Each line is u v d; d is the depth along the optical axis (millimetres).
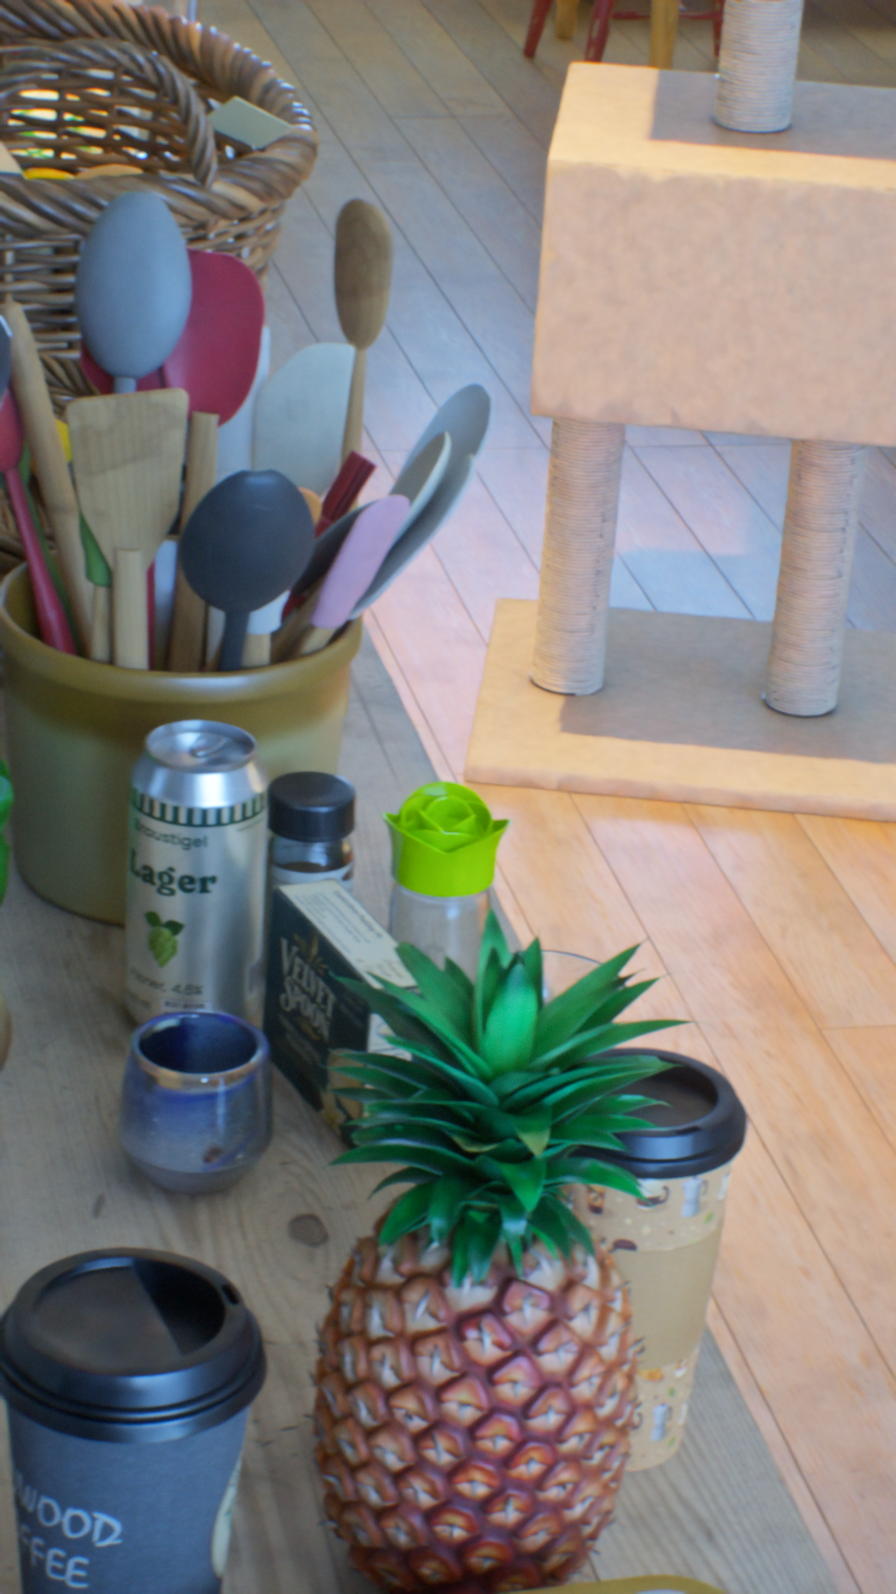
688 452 5178
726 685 4380
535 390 3990
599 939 3828
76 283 1941
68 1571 1308
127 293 1923
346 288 2034
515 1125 1297
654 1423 1489
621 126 4012
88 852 1880
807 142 4004
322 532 1919
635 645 4474
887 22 7586
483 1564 1365
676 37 7355
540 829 4054
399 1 7481
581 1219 1384
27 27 2881
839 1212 3371
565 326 3956
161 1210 1654
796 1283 3259
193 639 1985
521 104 6816
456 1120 1359
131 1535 1295
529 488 5008
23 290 2454
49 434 1895
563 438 4198
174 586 1989
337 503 1918
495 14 7434
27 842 1913
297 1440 1503
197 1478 1294
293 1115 1737
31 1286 1312
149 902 1754
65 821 1880
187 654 1987
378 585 1849
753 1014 3702
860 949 3844
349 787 1822
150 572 1969
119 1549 1298
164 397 1737
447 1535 1359
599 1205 1437
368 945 1707
